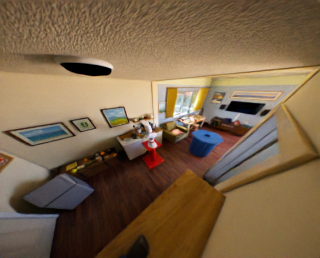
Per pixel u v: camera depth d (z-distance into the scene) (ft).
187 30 0.733
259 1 0.486
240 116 11.015
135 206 4.443
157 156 7.640
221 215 0.920
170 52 1.190
